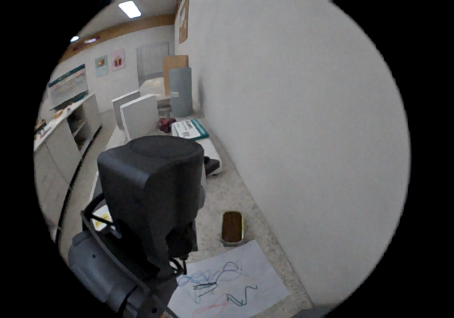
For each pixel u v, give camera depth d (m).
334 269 0.163
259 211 0.455
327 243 0.196
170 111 1.035
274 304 0.215
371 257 0.093
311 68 0.182
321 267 0.199
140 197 0.060
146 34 2.790
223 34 0.439
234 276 0.291
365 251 0.108
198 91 1.017
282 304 0.210
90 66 2.530
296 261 0.286
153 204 0.066
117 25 2.143
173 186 0.082
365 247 0.111
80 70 2.377
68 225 0.921
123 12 1.544
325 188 0.209
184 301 0.224
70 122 1.572
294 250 0.297
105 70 2.890
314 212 0.237
